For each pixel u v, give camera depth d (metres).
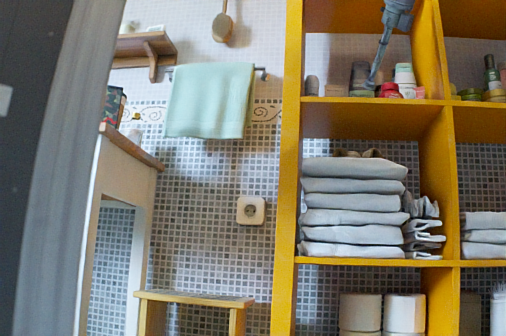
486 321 1.045
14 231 0.347
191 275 1.202
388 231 0.835
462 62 1.253
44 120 0.382
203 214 1.245
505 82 1.096
